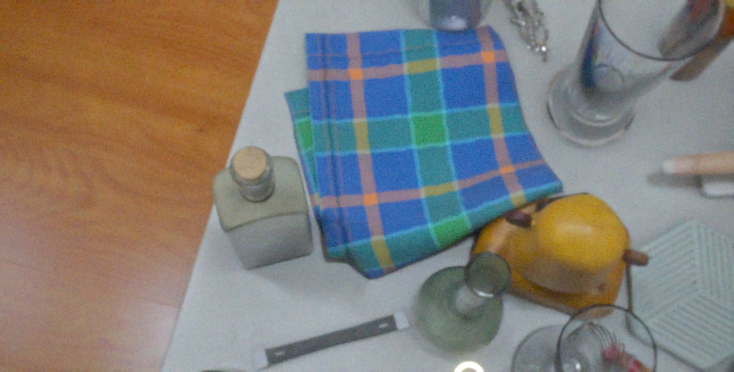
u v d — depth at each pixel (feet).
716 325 2.228
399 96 2.371
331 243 2.217
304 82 2.407
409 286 2.277
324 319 2.253
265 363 2.206
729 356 2.248
